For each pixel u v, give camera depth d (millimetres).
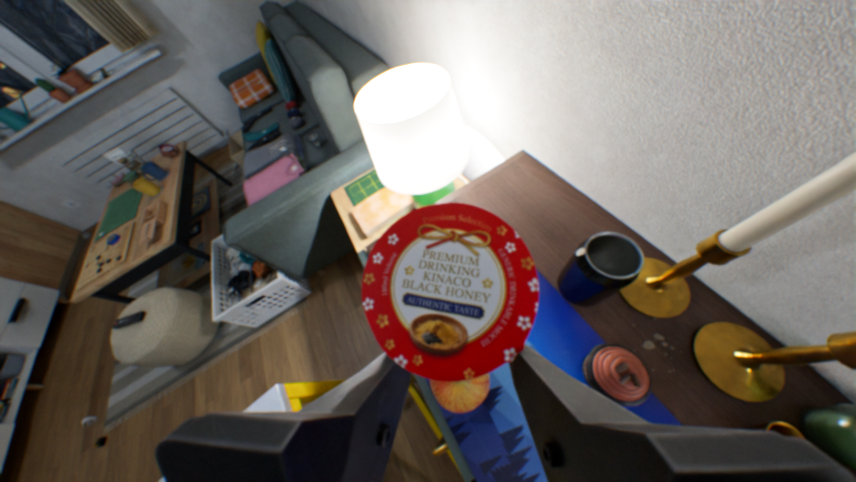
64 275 1974
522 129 479
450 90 437
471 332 87
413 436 936
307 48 949
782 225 171
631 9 230
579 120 355
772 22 161
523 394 90
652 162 296
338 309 1279
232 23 1825
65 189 1972
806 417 235
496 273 92
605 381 255
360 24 965
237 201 1952
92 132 1832
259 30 1543
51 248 1943
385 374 81
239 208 1899
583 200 422
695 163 256
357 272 1366
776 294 250
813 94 162
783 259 230
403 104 582
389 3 656
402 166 486
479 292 91
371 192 872
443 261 97
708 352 277
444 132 455
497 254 94
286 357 1211
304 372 1154
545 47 336
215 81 2014
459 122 491
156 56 1634
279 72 1436
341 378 1103
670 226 321
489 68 461
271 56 1375
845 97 150
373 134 449
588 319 331
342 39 1090
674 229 318
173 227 1226
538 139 455
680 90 233
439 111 424
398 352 89
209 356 1305
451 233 100
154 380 1307
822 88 157
